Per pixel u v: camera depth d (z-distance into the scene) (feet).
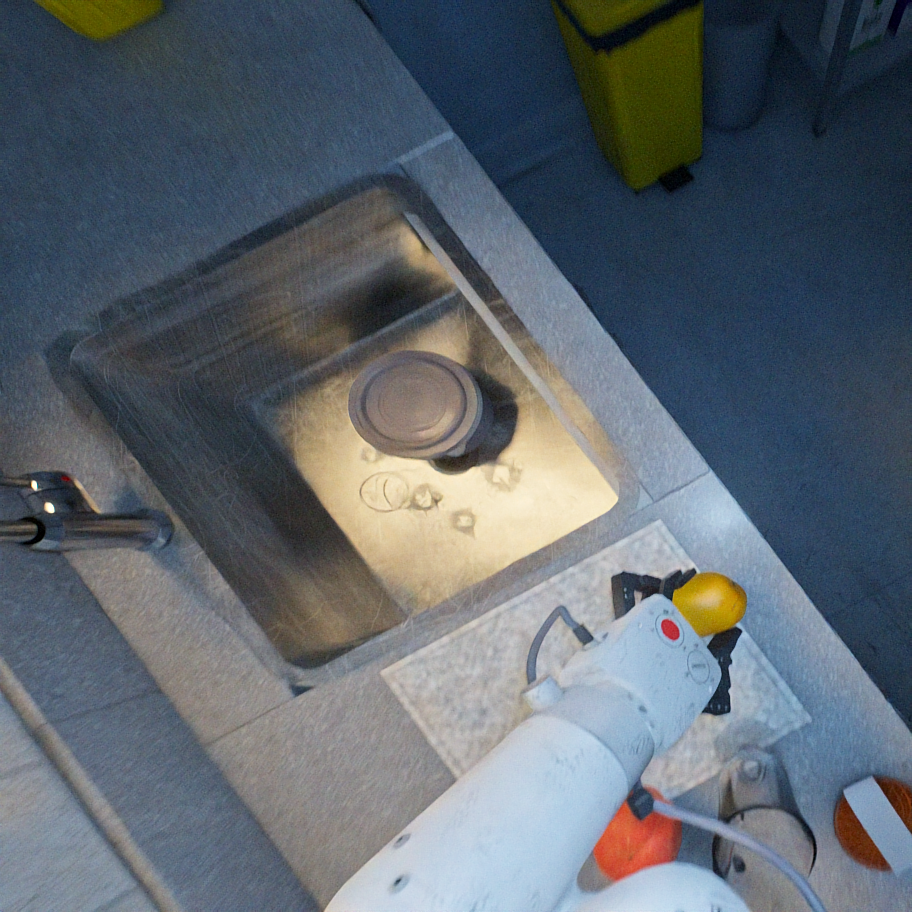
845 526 4.480
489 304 1.529
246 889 1.352
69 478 1.350
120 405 1.593
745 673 1.490
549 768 0.656
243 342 1.841
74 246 1.528
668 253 4.545
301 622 1.646
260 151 1.542
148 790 1.312
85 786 1.222
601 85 3.412
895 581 4.468
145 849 1.235
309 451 2.136
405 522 2.130
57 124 1.540
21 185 1.533
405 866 0.514
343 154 1.545
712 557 1.515
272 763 1.484
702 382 4.510
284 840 1.477
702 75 3.694
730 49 3.735
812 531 4.476
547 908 0.566
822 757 1.499
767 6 3.909
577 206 4.551
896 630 4.454
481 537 2.131
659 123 3.881
